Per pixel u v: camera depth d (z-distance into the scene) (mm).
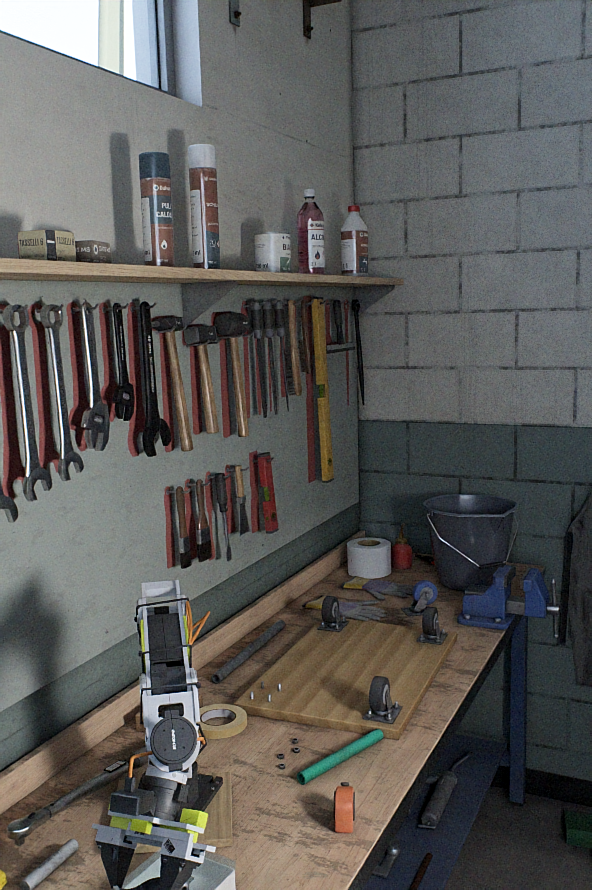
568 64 2785
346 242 2813
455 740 3219
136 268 1627
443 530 2764
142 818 1154
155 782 1174
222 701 2071
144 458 1991
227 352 2314
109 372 1860
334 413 2999
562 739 3146
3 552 1600
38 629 1694
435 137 3004
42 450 1682
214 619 2383
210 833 1525
